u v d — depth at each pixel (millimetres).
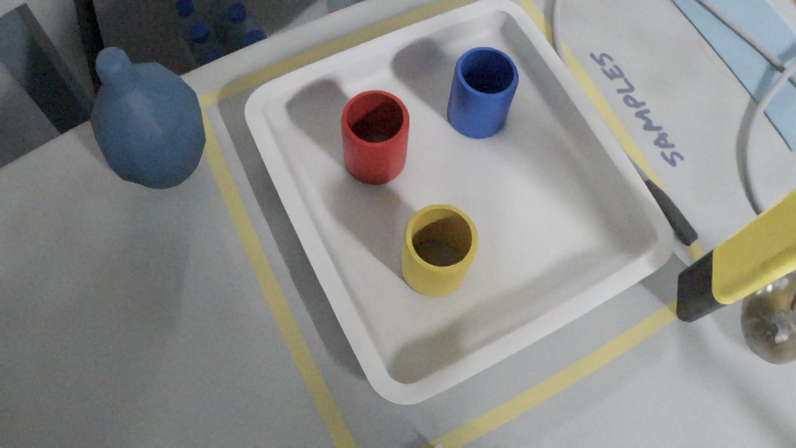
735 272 255
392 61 351
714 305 279
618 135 353
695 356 308
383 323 305
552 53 345
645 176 336
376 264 316
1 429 276
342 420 291
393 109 311
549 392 300
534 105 353
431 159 338
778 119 363
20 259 311
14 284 305
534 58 350
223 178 333
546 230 326
